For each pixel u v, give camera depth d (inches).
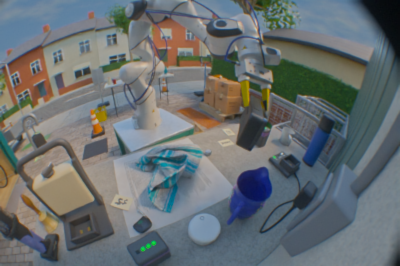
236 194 12.18
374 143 2.50
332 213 2.92
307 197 5.26
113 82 93.94
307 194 5.27
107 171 20.14
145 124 30.83
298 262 3.75
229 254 11.05
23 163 7.19
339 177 3.57
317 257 2.66
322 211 3.42
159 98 144.79
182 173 18.67
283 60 66.35
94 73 116.10
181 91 164.73
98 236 11.91
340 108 40.90
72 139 91.06
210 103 109.40
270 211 14.03
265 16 120.33
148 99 27.55
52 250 8.96
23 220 36.70
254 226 12.97
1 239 23.91
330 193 3.42
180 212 15.09
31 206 9.55
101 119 108.02
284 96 80.73
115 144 81.33
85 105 160.83
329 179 4.53
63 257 9.58
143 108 28.61
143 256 8.34
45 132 111.44
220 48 13.31
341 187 3.08
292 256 4.97
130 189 17.59
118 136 33.30
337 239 2.26
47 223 11.32
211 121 98.37
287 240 5.41
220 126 93.69
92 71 113.49
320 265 2.08
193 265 10.56
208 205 15.60
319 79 47.87
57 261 8.97
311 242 3.84
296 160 18.21
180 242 12.47
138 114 29.80
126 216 14.64
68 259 9.58
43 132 112.66
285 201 14.69
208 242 11.47
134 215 14.78
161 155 18.12
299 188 15.62
